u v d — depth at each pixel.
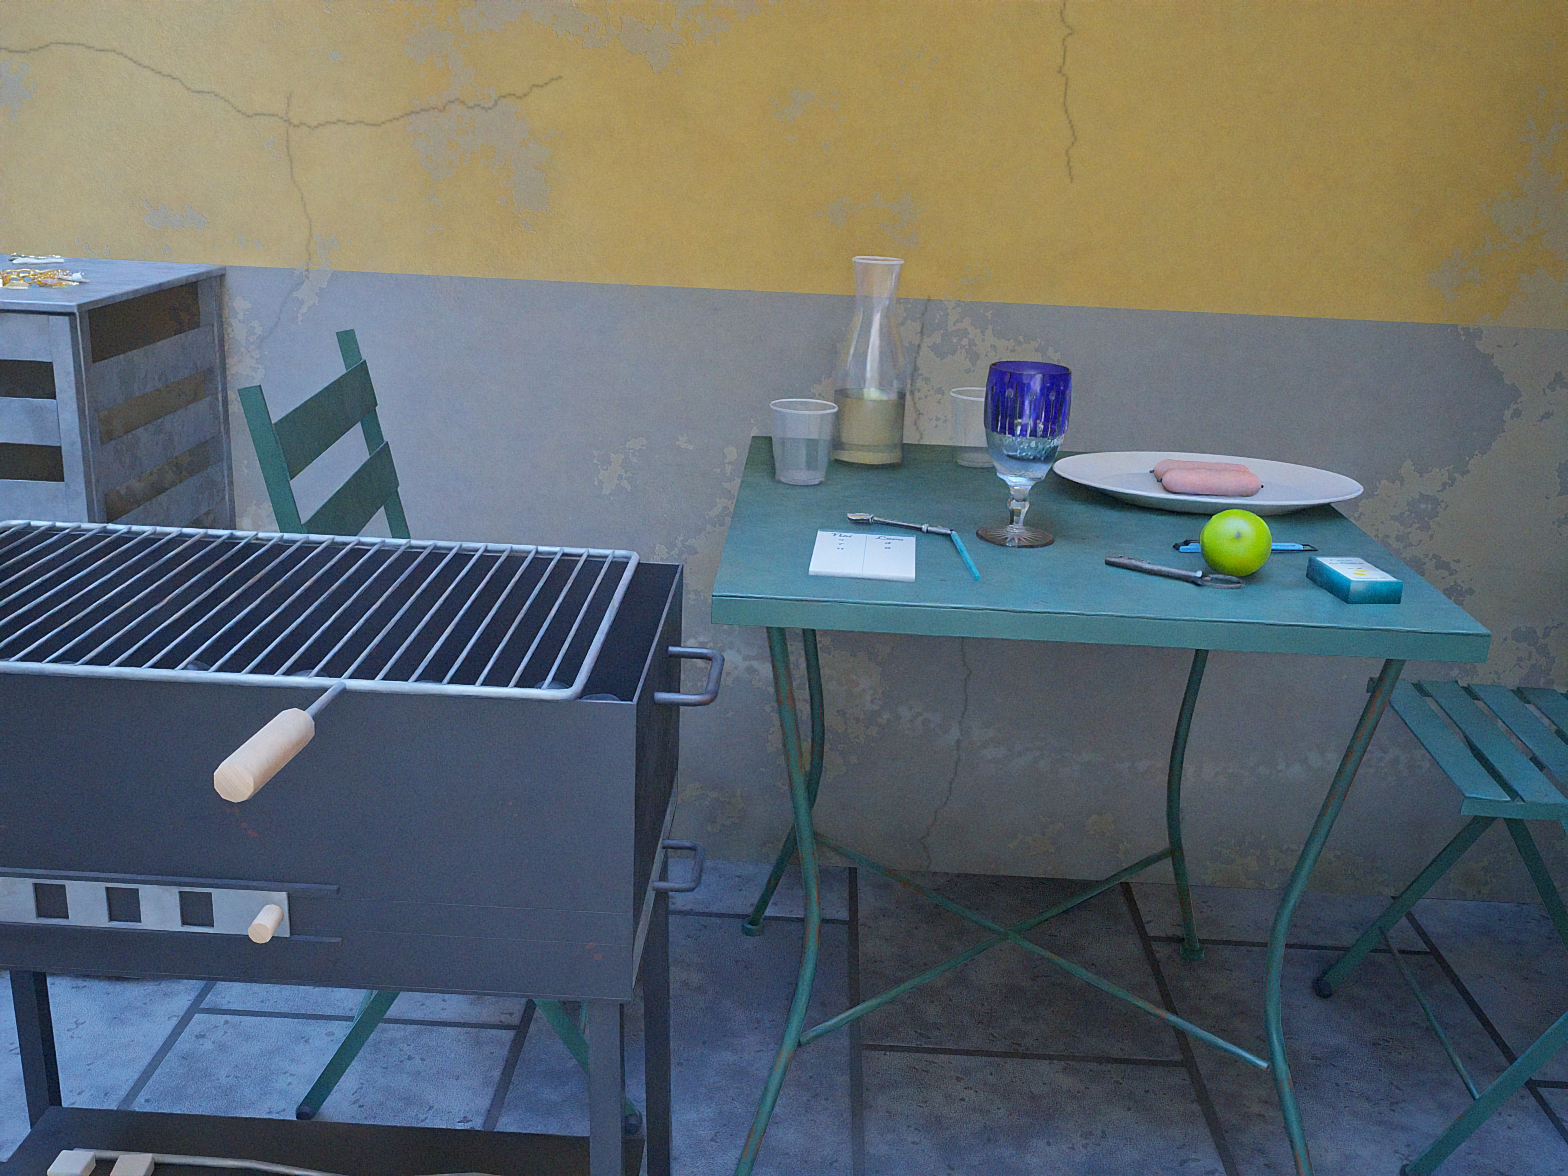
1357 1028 2.061
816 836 2.084
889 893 2.360
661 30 2.073
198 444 2.153
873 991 2.095
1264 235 2.131
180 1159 1.394
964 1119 1.836
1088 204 2.125
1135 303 2.164
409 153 2.131
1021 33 2.061
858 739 2.375
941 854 2.429
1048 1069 1.941
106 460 1.877
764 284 2.171
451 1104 1.819
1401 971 1.990
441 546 1.296
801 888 2.362
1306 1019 2.077
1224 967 2.197
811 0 2.057
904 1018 2.035
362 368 1.883
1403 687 1.940
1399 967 1.998
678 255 2.162
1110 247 2.142
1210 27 2.052
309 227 2.165
